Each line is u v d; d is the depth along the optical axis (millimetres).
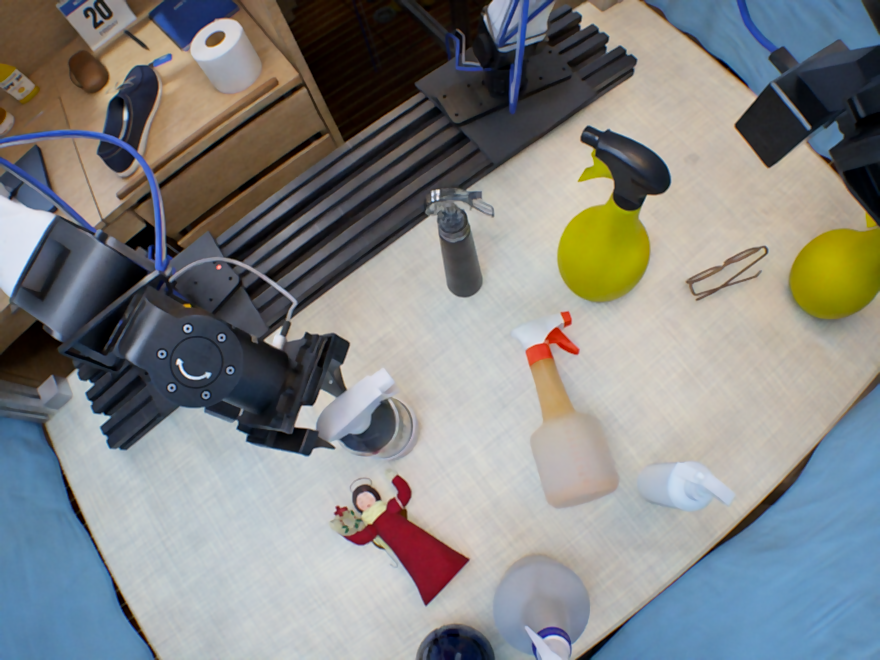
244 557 642
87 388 732
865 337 618
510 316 685
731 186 697
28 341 1158
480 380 668
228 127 889
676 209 697
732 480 597
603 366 654
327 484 655
